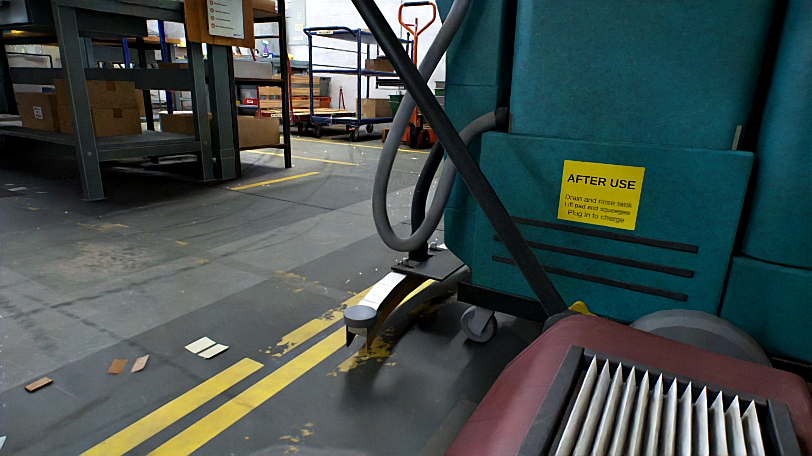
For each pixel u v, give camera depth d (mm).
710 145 690
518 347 1006
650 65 704
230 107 2616
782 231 653
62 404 786
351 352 967
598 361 385
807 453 311
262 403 804
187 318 1086
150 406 788
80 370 880
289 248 1574
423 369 916
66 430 729
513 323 1110
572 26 745
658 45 693
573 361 377
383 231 966
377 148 4264
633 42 708
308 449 705
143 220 1839
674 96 698
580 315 505
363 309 899
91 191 2106
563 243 807
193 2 2284
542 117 802
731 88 662
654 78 705
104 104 2438
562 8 746
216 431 736
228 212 1991
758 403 333
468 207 966
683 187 697
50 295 1180
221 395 822
